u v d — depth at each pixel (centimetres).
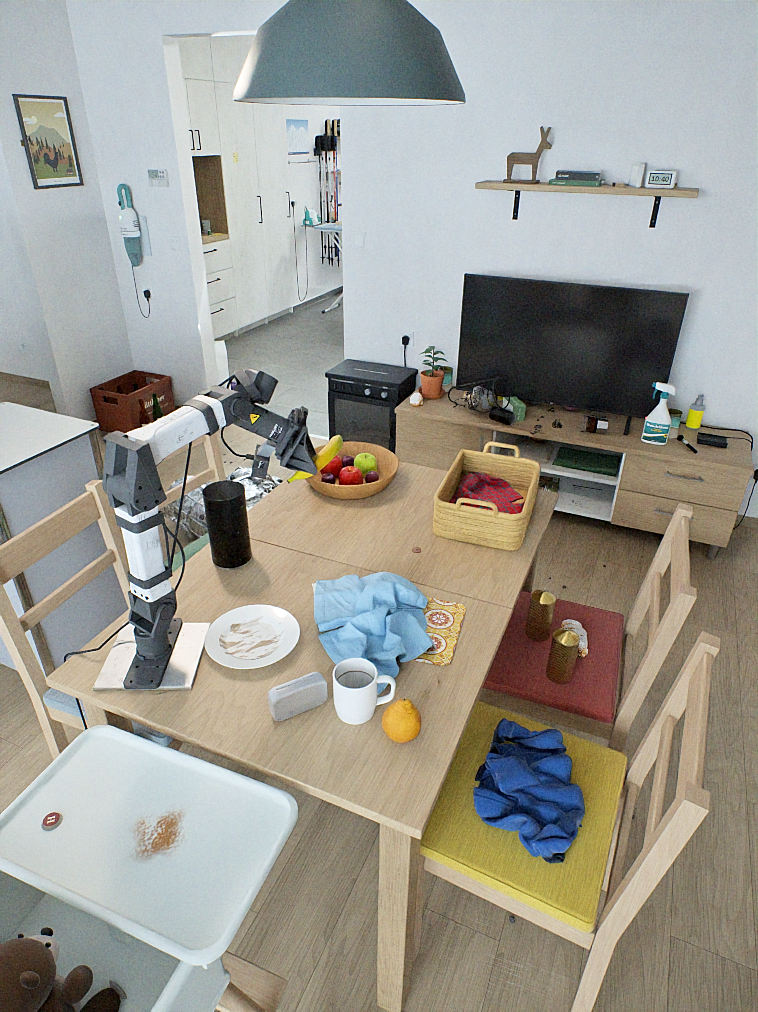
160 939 87.3
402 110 298.8
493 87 280.0
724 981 149.9
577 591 276.2
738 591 277.1
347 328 361.5
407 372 345.9
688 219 273.4
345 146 316.5
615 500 300.9
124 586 190.6
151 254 390.6
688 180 267.2
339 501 190.7
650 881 104.8
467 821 133.4
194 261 385.4
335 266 754.6
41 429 203.4
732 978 150.5
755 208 262.5
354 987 148.3
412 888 121.9
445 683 128.5
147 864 97.6
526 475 193.6
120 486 113.7
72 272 379.3
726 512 280.5
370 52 95.2
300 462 138.6
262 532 175.8
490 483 197.8
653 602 166.1
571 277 302.4
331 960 153.0
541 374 307.7
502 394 320.3
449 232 315.4
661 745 128.5
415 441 327.2
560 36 262.4
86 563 216.7
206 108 504.9
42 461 192.1
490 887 124.6
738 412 300.1
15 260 438.9
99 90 355.9
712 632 254.3
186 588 154.2
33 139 339.3
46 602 164.1
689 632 254.2
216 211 555.5
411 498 192.6
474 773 143.4
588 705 160.6
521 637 181.9
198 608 147.9
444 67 102.3
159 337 419.0
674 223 276.1
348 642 135.8
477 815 134.6
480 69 278.9
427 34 100.0
